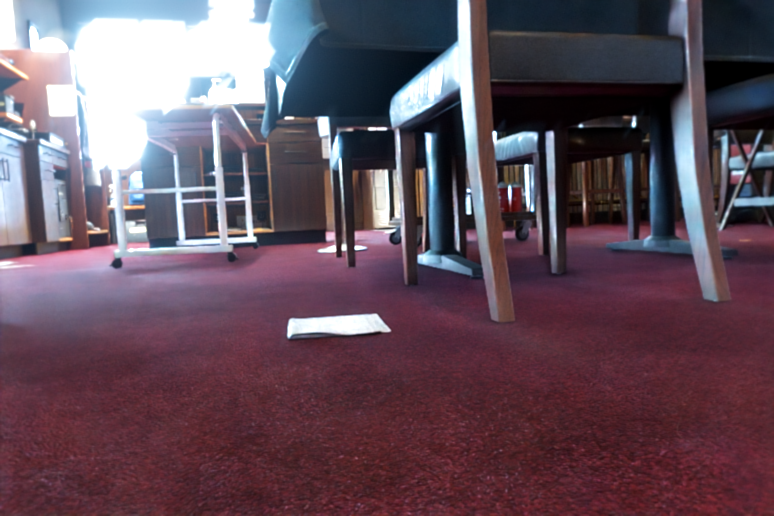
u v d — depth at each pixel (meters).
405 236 1.343
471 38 0.873
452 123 1.228
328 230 7.659
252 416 0.494
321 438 0.437
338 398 0.533
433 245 1.659
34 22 5.762
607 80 0.937
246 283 1.590
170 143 3.378
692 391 0.503
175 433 0.462
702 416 0.443
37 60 4.963
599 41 0.928
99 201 5.925
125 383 0.619
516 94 0.969
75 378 0.649
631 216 2.159
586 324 0.814
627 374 0.564
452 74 0.950
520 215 3.025
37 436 0.469
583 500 0.325
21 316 1.159
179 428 0.473
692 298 0.989
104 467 0.402
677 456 0.376
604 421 0.443
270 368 0.654
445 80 0.986
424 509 0.324
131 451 0.428
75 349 0.809
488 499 0.332
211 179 4.283
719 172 6.387
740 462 0.362
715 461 0.365
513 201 3.073
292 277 1.697
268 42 1.158
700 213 0.959
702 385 0.518
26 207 4.232
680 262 1.594
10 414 0.529
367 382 0.580
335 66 1.957
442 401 0.510
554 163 1.416
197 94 7.128
